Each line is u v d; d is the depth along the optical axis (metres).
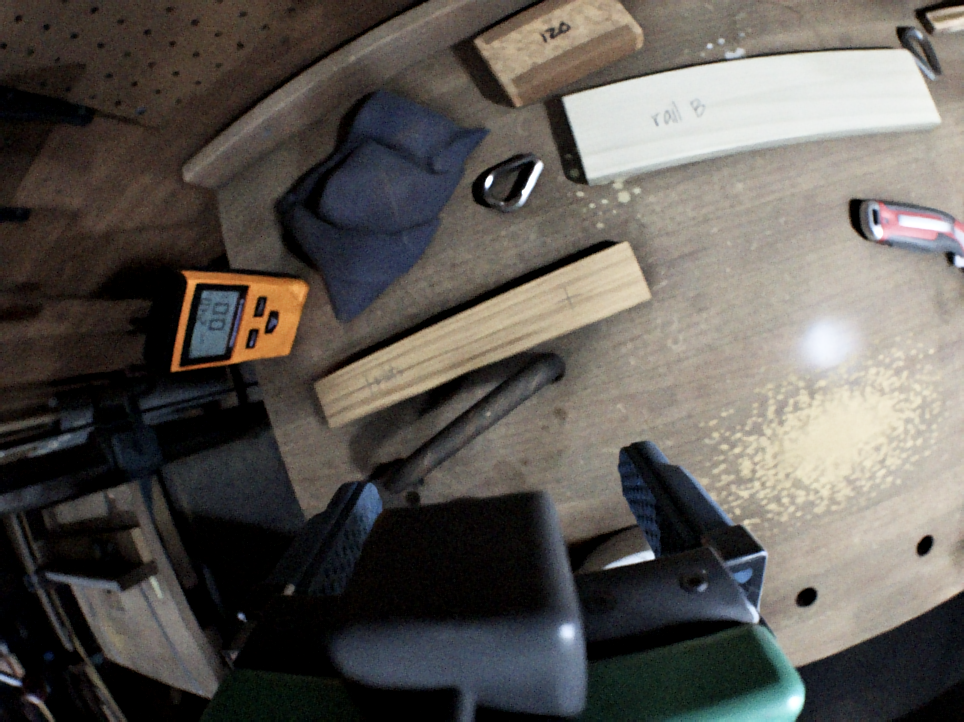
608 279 0.291
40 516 1.342
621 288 0.289
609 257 0.289
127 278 0.598
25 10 0.110
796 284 0.272
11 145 0.217
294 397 0.391
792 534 0.286
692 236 0.290
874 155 0.240
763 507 0.292
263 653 0.056
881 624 0.263
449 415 0.351
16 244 0.340
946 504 0.242
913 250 0.234
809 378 0.275
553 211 0.315
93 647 1.324
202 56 0.255
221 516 1.644
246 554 1.627
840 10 0.226
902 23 0.206
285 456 0.402
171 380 1.248
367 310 0.362
